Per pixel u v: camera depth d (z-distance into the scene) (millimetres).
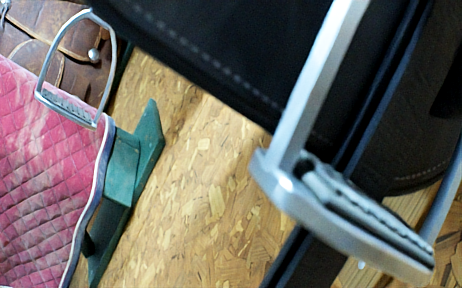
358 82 155
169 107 1006
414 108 157
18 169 826
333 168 161
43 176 850
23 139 826
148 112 1053
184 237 760
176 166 876
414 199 365
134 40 121
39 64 1249
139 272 879
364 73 155
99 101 1378
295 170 137
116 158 967
